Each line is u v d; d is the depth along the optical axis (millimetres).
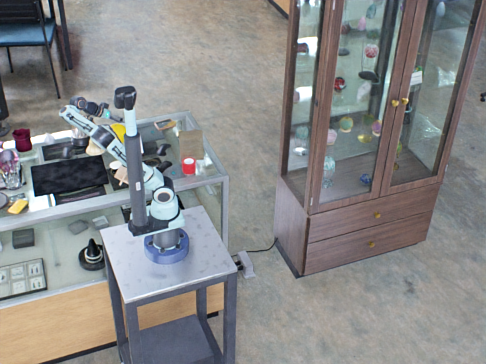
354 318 3363
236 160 4426
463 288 3552
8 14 4541
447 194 4201
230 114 4886
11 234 3067
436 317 3385
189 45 5771
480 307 3448
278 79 5333
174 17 6230
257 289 3502
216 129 4720
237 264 3584
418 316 3386
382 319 3363
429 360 3169
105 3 6443
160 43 5785
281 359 3148
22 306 2744
